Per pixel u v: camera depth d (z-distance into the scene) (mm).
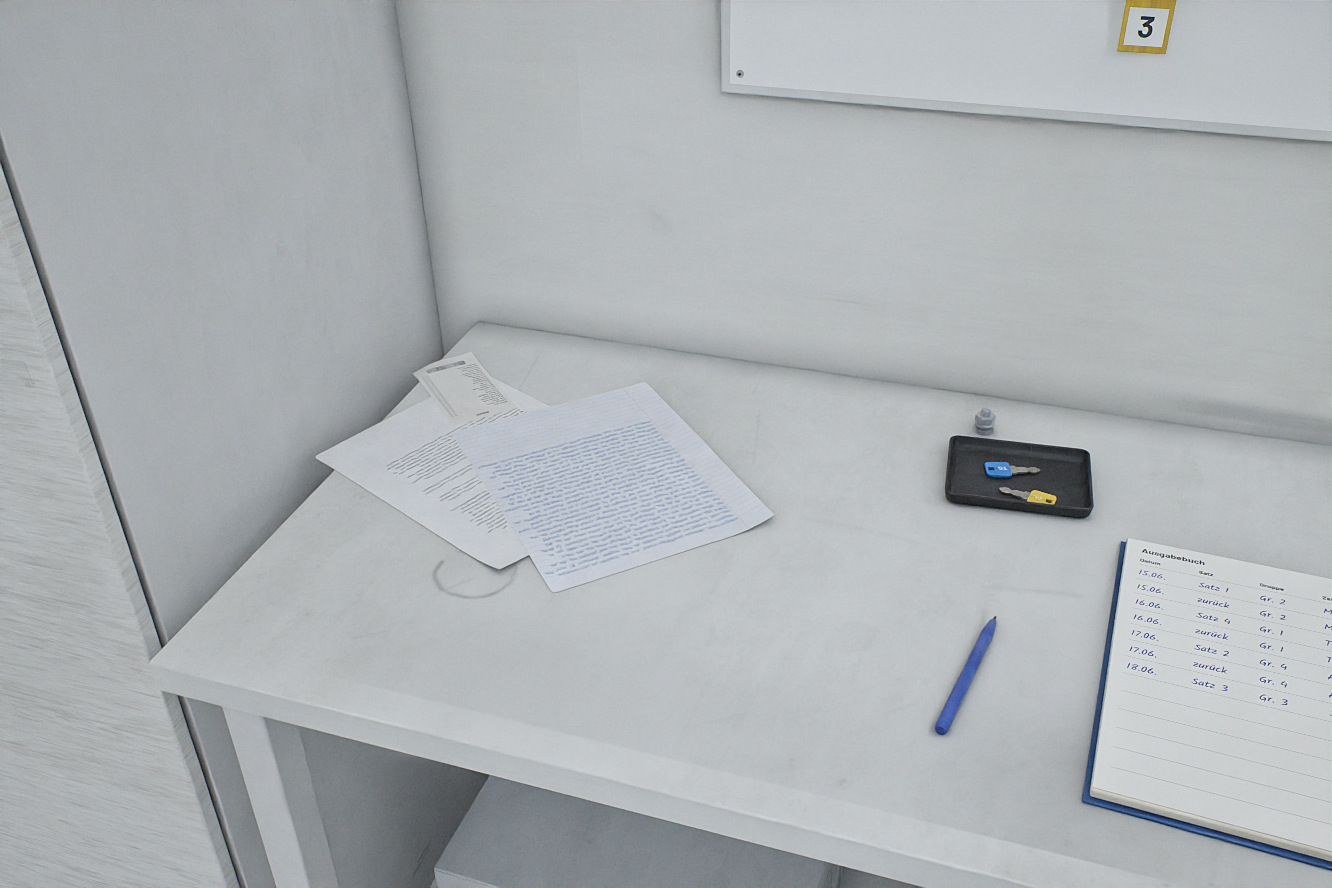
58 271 908
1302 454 1198
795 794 869
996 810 854
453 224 1402
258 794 1102
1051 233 1186
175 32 983
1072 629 1002
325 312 1247
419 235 1402
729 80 1190
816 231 1263
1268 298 1153
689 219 1303
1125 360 1230
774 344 1350
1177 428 1240
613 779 885
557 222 1357
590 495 1167
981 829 841
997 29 1087
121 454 1001
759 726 923
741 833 870
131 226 970
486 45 1272
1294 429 1213
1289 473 1173
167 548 1074
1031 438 1231
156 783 1187
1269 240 1126
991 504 1132
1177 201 1133
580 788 901
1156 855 821
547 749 909
